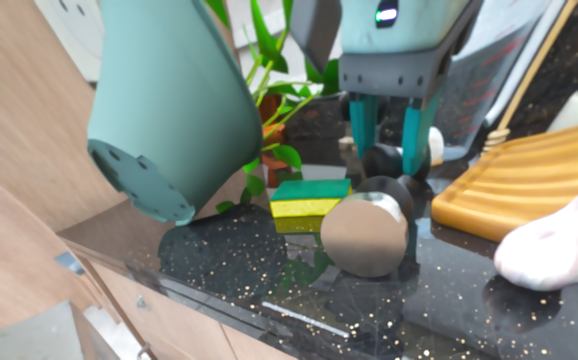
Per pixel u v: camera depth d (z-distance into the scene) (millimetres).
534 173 249
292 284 206
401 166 283
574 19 358
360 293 190
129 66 216
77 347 351
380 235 169
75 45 409
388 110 468
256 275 220
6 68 383
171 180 235
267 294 203
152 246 302
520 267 154
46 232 1603
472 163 347
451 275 191
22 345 378
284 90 354
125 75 215
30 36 392
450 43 194
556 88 378
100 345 514
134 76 215
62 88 410
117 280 443
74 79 416
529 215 202
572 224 143
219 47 230
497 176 262
